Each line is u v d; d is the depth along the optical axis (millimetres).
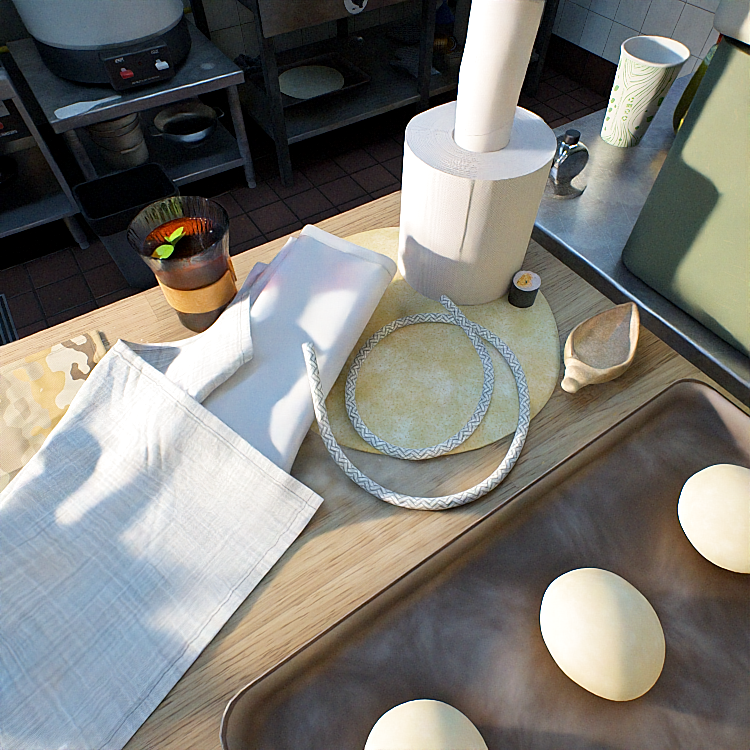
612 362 485
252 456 404
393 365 492
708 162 445
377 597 349
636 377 486
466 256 485
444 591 373
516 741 322
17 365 493
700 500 373
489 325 522
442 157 441
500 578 378
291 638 357
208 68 1805
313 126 2089
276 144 2039
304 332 451
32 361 496
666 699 335
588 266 580
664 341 538
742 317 482
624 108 674
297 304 461
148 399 433
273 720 328
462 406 465
